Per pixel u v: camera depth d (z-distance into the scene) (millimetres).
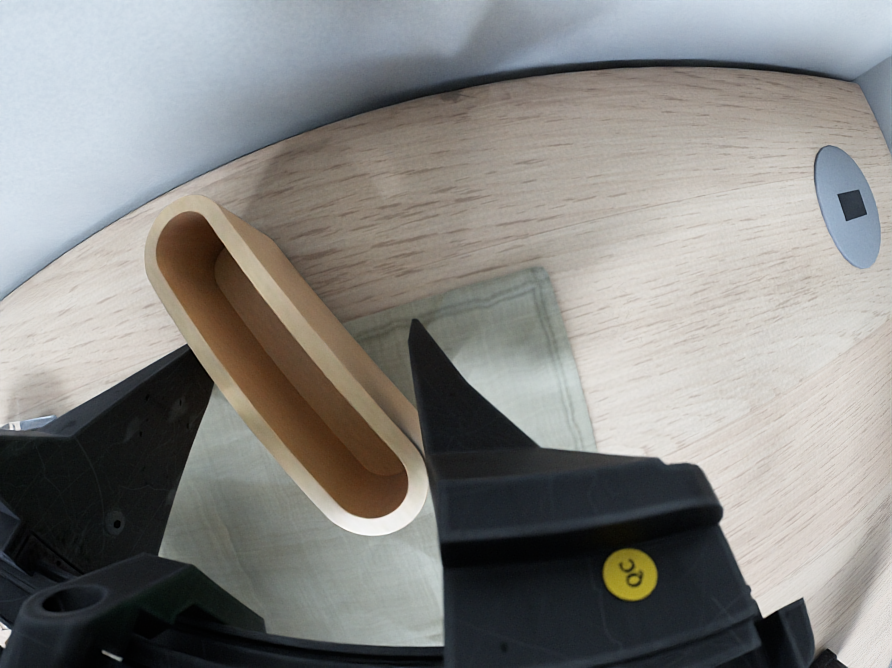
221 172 132
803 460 133
